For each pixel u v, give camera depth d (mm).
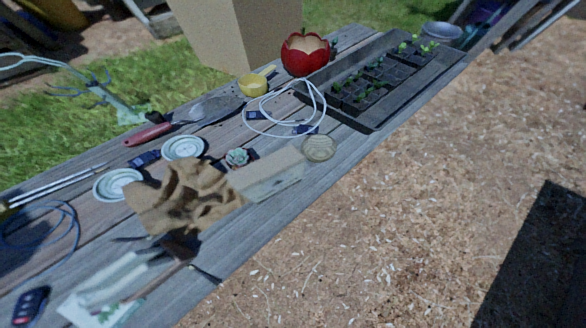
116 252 369
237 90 597
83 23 1758
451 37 1433
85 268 355
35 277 343
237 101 533
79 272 352
